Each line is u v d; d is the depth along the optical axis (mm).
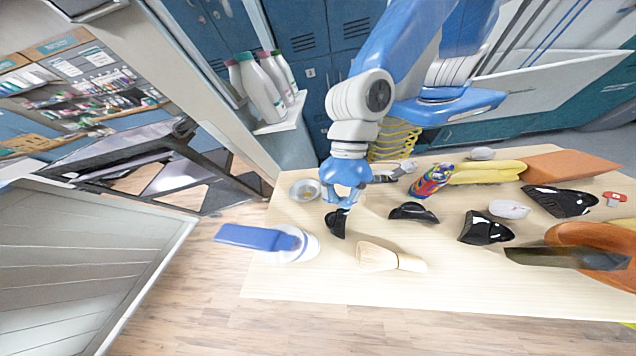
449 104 457
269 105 384
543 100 1039
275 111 402
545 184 295
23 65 2407
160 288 1059
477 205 299
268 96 365
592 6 890
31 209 715
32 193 720
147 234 1109
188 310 925
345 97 164
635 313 171
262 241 112
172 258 1223
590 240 215
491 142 1494
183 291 1014
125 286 966
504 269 220
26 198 707
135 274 1018
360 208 345
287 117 462
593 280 196
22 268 676
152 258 1116
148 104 1594
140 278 1035
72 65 2424
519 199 291
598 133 1341
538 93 994
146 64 273
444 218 292
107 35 237
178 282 1066
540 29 1113
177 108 1803
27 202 708
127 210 1027
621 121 1263
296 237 114
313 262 278
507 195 302
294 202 399
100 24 226
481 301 201
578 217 251
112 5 202
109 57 2321
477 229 241
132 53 258
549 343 598
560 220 253
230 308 890
